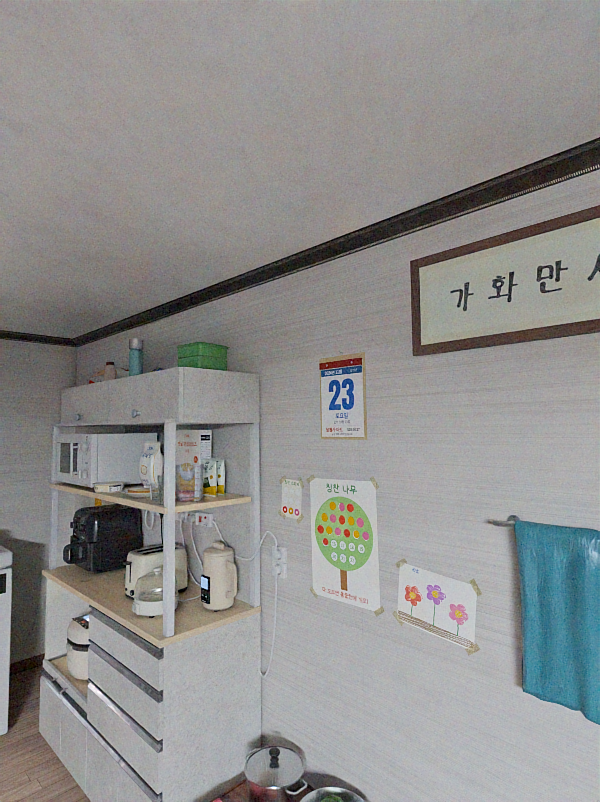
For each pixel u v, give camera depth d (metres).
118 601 2.008
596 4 0.765
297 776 1.591
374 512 1.588
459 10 0.773
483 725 1.306
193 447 2.098
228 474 2.103
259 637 1.930
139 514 2.565
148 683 1.678
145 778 1.659
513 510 1.273
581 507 1.160
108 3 0.754
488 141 1.127
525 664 1.163
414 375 1.502
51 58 0.864
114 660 1.860
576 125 1.071
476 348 1.358
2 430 3.160
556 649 1.124
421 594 1.453
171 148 1.143
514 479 1.274
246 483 2.012
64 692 2.238
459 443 1.387
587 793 1.127
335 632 1.686
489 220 1.350
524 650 1.166
